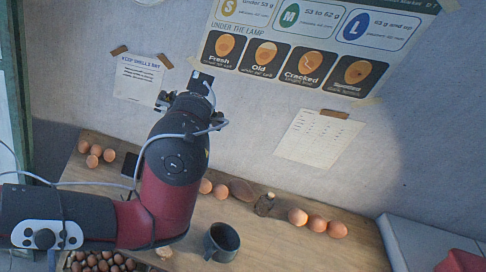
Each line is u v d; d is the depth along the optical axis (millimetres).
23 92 1032
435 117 803
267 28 840
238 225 1011
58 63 1194
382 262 927
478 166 827
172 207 500
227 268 919
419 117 818
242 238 981
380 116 853
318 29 795
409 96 800
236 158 1117
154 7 929
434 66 745
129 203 558
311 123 936
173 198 497
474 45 696
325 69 840
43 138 1488
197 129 513
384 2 714
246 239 979
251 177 1138
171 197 497
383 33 747
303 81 879
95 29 1049
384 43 757
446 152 839
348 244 965
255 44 874
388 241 959
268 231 996
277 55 868
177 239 517
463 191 877
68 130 1386
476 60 709
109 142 1263
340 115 888
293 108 935
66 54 1155
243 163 1117
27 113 1093
